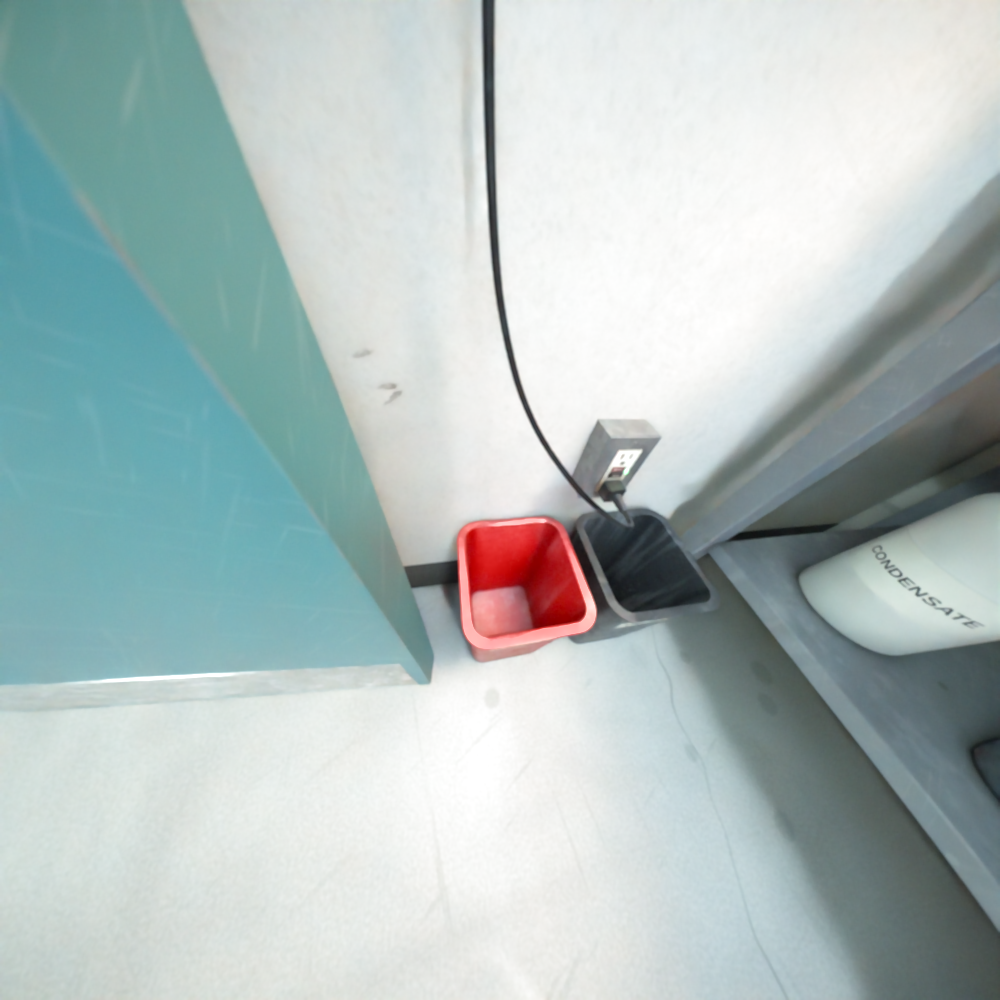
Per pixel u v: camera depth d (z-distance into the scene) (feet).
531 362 0.864
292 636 0.688
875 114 0.608
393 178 0.544
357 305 0.679
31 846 1.144
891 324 1.020
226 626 0.599
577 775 1.454
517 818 1.333
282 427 0.258
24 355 0.179
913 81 0.583
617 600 2.036
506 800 1.364
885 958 1.226
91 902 1.081
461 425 0.998
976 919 1.331
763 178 0.648
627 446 1.063
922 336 1.089
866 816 1.520
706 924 1.220
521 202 0.597
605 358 0.902
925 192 0.733
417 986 1.048
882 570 1.174
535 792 1.394
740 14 0.486
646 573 1.748
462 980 1.066
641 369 0.959
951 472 2.056
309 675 1.107
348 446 0.386
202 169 0.183
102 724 1.384
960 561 1.000
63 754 1.310
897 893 1.355
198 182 0.180
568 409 1.031
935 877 1.407
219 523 0.319
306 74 0.454
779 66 0.535
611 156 0.575
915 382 0.906
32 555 0.352
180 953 1.037
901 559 1.129
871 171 0.679
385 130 0.503
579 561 1.569
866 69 0.559
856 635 1.274
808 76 0.551
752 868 1.340
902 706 1.151
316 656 0.873
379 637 0.745
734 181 0.641
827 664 1.221
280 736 1.416
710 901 1.260
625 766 1.503
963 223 0.807
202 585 0.440
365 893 1.157
